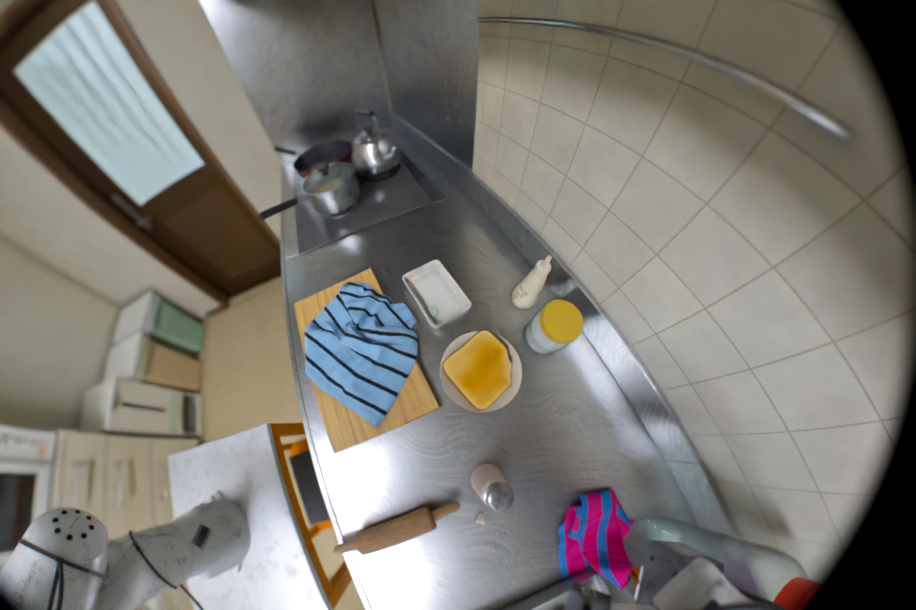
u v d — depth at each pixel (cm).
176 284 124.6
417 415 37.7
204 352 143.0
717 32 6.7
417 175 77.9
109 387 67.0
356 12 62.4
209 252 132.4
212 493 32.8
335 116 96.1
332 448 35.6
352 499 31.7
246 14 48.5
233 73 63.1
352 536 27.8
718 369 17.0
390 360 43.4
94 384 73.8
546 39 23.1
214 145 80.9
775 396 9.7
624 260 29.3
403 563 24.7
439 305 50.9
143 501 51.9
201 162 91.1
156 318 111.3
